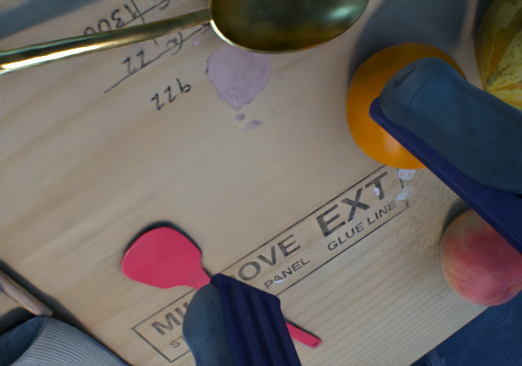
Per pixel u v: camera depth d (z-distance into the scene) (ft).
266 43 0.723
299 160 0.927
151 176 0.818
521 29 0.734
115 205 0.819
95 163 0.765
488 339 7.766
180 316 1.021
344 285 1.192
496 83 0.823
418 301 1.383
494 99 0.176
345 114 0.913
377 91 0.737
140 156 0.791
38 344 0.814
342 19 0.745
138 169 0.802
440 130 0.183
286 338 0.258
